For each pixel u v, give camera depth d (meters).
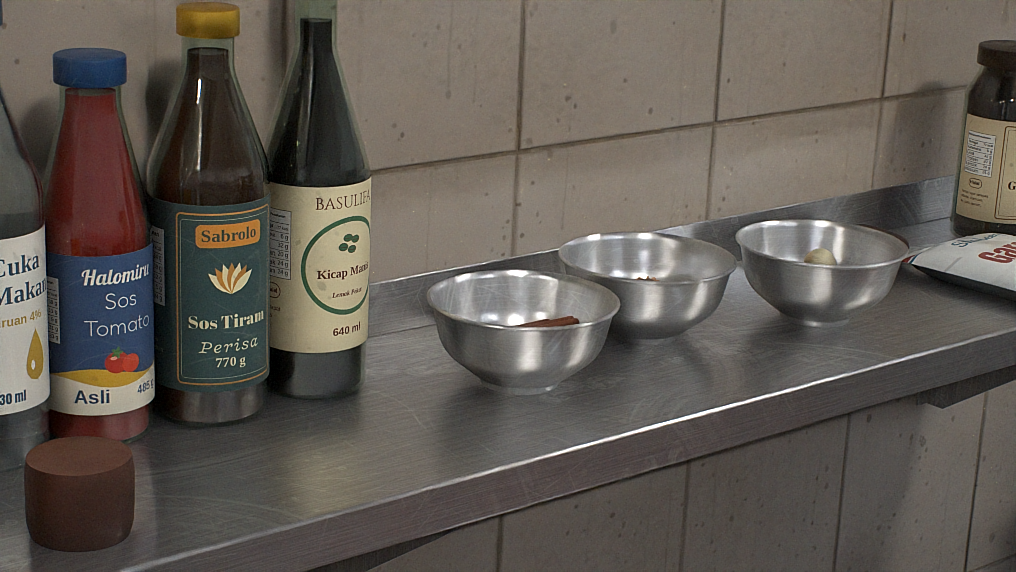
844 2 1.591
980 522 1.923
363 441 1.171
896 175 1.694
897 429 1.794
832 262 1.430
